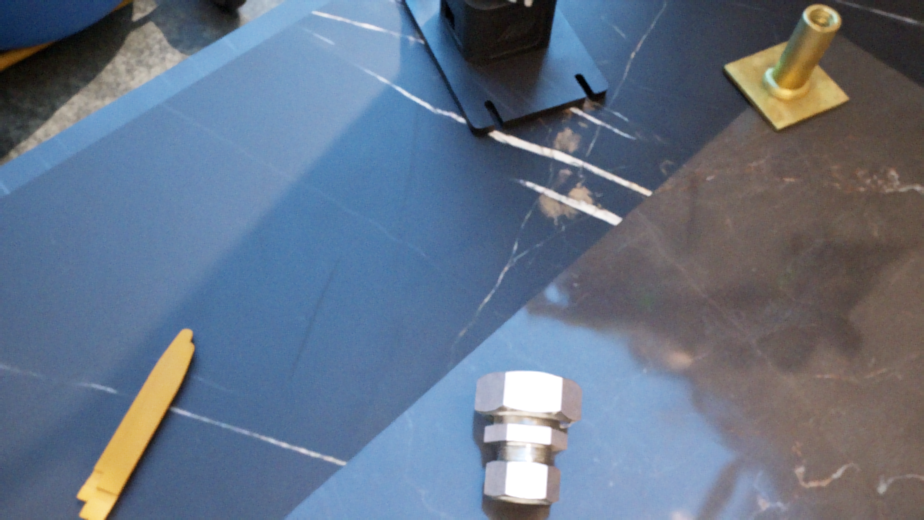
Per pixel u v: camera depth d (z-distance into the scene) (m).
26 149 1.520
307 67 0.693
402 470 0.520
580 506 0.514
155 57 1.650
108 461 0.510
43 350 0.552
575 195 0.637
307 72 0.690
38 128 1.546
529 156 0.655
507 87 0.677
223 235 0.604
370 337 0.568
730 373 0.564
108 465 0.506
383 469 0.520
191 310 0.572
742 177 0.652
